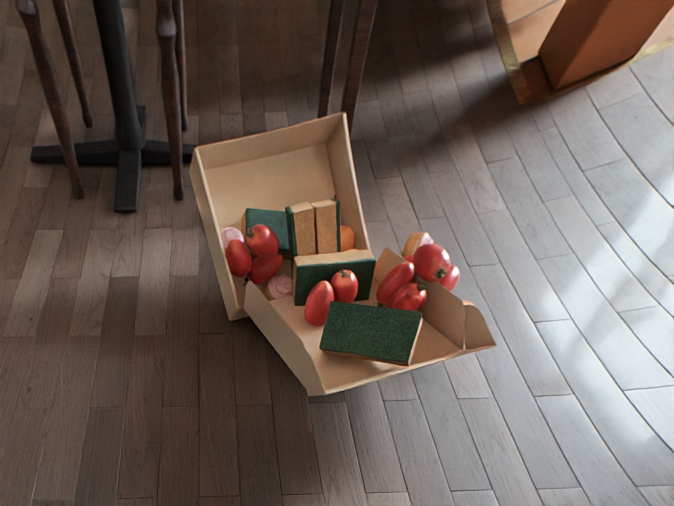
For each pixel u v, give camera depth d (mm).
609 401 907
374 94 1607
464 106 1519
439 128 1478
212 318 1061
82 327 1051
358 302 969
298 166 1062
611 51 1457
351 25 1820
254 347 1009
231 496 811
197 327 1046
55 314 1076
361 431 882
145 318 1065
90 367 984
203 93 1664
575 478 819
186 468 844
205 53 1794
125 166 1358
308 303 896
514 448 855
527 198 1269
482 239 1197
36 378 969
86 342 1025
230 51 1796
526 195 1276
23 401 935
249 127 1547
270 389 944
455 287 1104
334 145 1043
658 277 1073
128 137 1368
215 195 1031
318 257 932
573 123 1399
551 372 952
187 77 1718
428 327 899
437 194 1311
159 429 893
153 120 1578
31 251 1208
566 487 810
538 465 835
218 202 1033
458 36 1699
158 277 1144
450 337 865
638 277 1080
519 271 1125
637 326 1006
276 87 1670
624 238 1150
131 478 834
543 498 799
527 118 1444
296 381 954
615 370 948
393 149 1443
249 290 922
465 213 1259
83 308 1086
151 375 969
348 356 849
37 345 1021
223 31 1862
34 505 807
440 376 954
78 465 851
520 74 1547
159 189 1363
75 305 1092
